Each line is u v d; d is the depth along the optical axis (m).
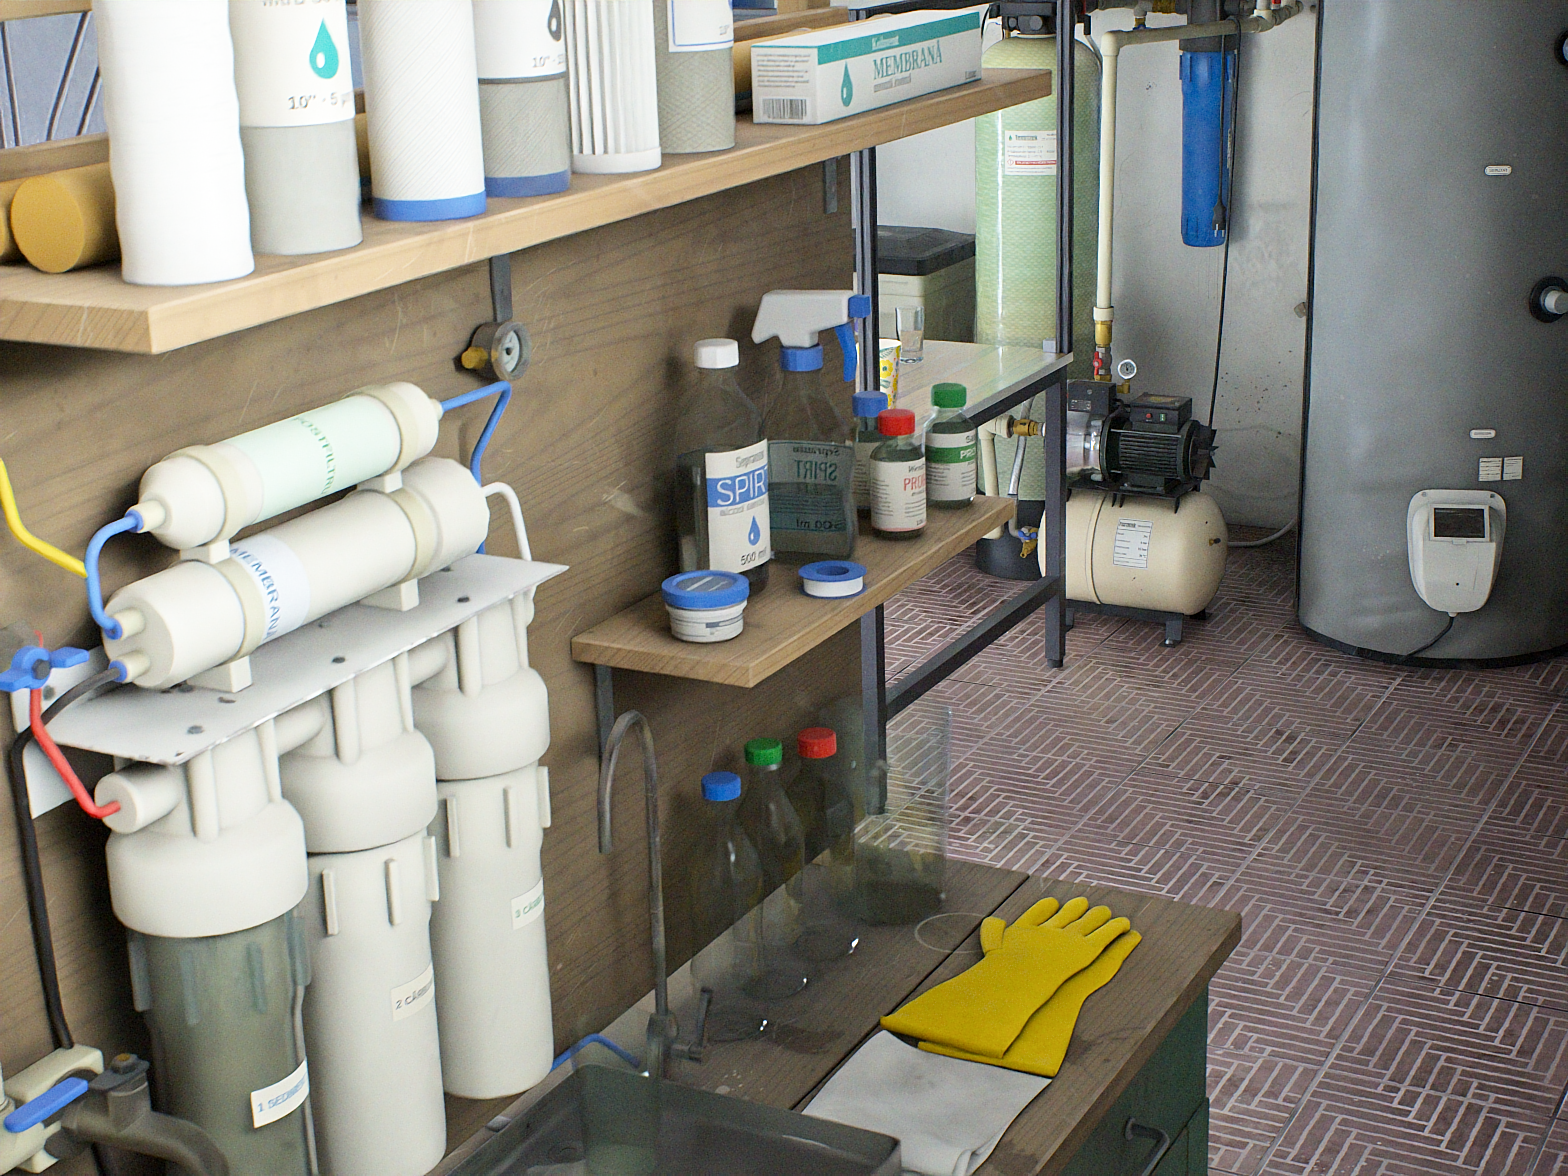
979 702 5.298
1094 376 5.660
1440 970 4.020
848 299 1.903
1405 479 5.306
